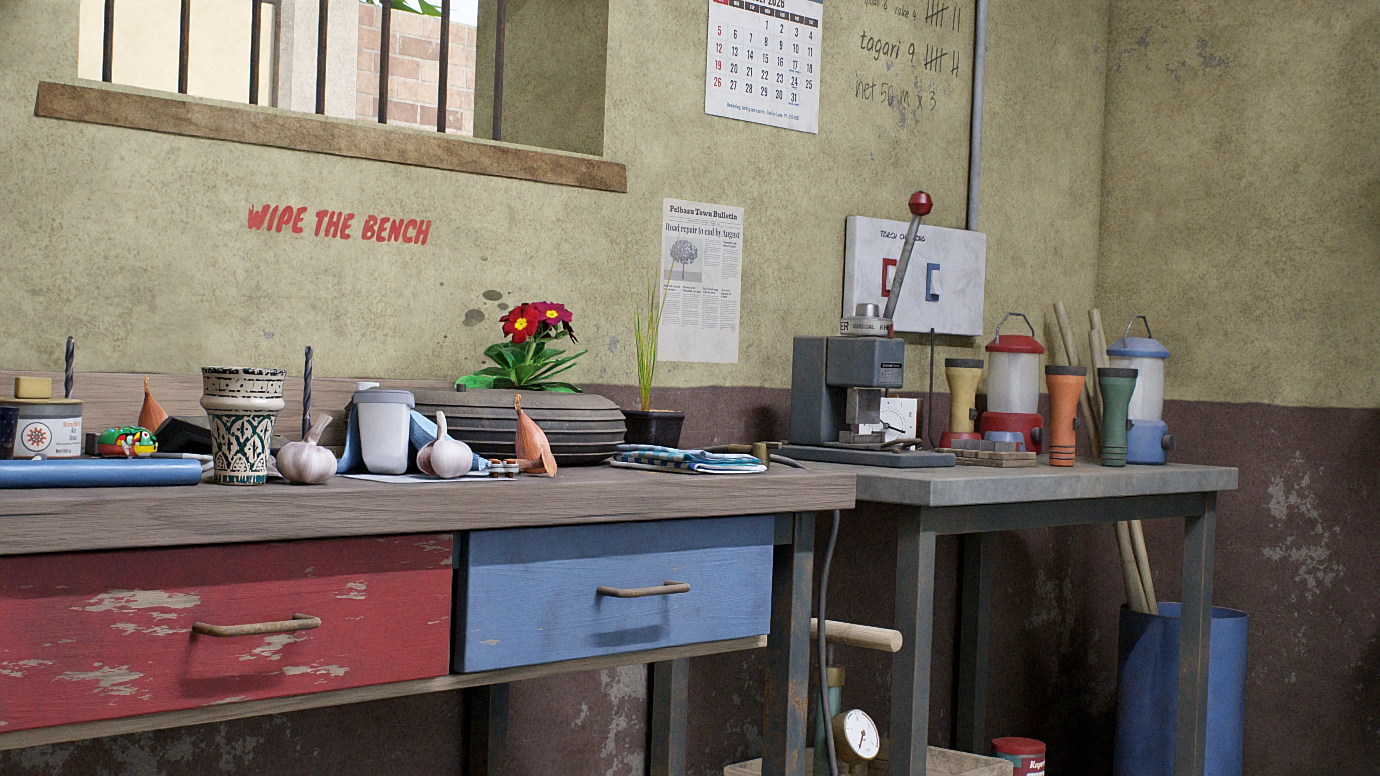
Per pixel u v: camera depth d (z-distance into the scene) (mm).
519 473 2149
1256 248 3876
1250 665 3874
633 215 3029
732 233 3208
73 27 2292
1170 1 4008
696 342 3152
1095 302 4113
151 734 2413
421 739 2746
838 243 3429
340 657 1859
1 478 1649
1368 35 3729
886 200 3532
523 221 2853
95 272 2327
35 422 2008
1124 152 4074
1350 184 3750
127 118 2347
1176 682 3588
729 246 3204
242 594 1771
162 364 2402
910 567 2754
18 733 1630
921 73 3598
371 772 2680
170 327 2409
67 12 2285
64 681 1639
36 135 2262
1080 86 4029
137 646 1690
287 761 2572
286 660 1811
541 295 2887
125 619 1680
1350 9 3754
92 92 2313
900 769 2762
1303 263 3811
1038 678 4002
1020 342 3573
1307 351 3803
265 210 2507
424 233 2710
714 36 3151
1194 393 3961
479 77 3161
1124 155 4074
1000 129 3807
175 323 2414
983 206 3773
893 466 2953
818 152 3375
